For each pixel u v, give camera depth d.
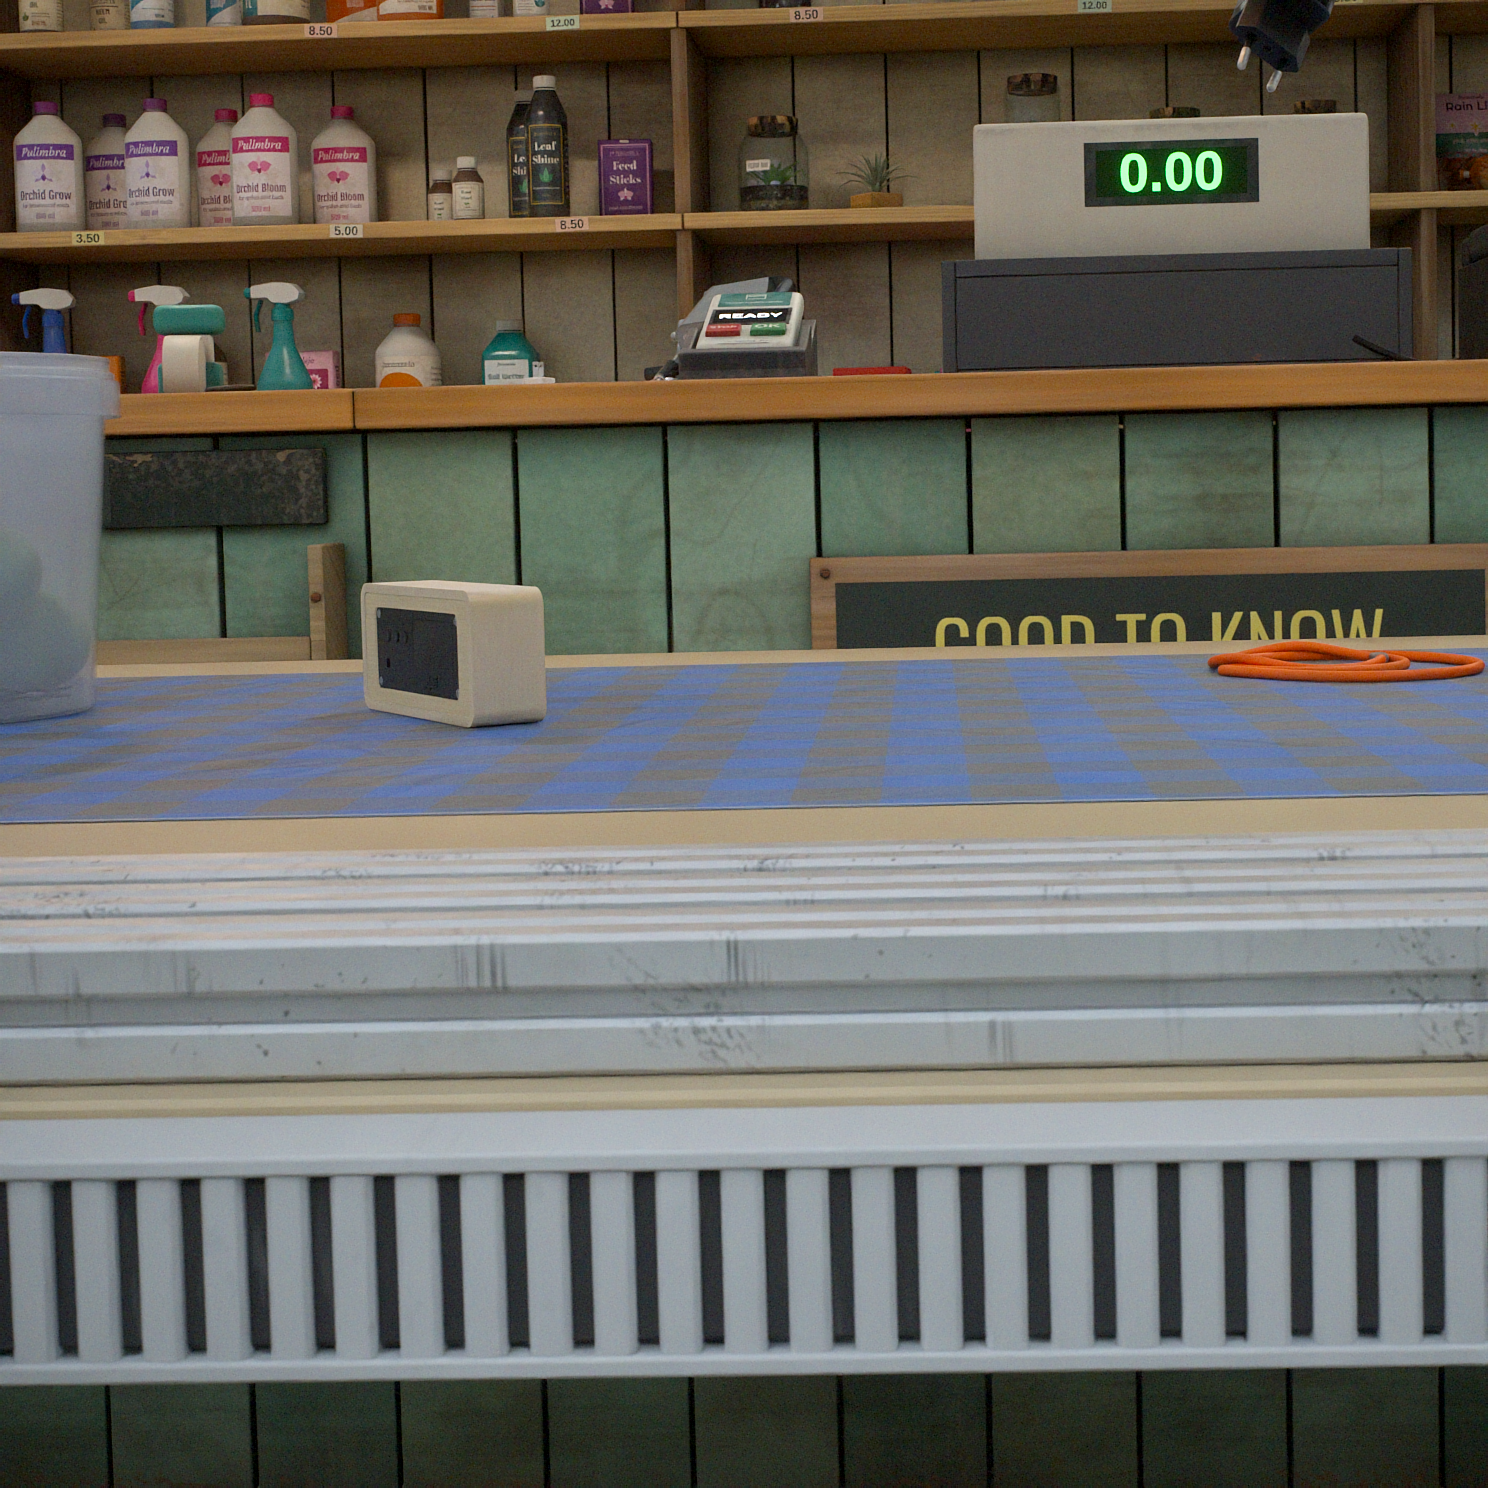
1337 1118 0.460
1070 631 1.833
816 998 0.496
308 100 3.850
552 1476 1.905
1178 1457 1.880
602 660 1.621
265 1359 0.455
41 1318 0.455
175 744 1.146
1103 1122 0.461
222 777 1.011
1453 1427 1.869
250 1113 0.482
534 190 3.606
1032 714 1.191
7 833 0.866
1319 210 2.036
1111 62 3.788
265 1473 1.916
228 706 1.338
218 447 1.883
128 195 3.649
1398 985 0.492
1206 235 2.042
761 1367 0.451
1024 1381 1.881
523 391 1.825
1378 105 3.772
